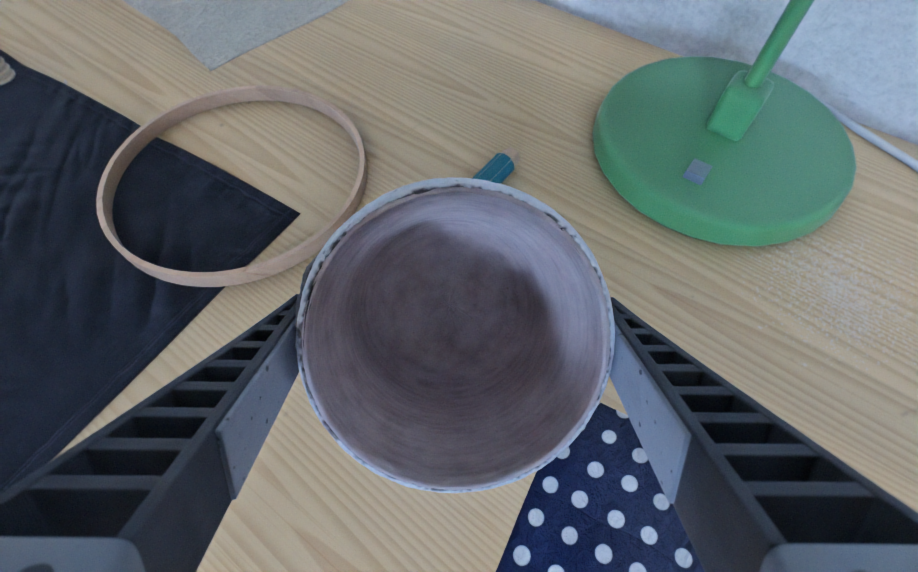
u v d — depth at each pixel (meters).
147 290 0.288
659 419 0.091
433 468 0.121
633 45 0.410
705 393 0.091
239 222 0.314
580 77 0.389
